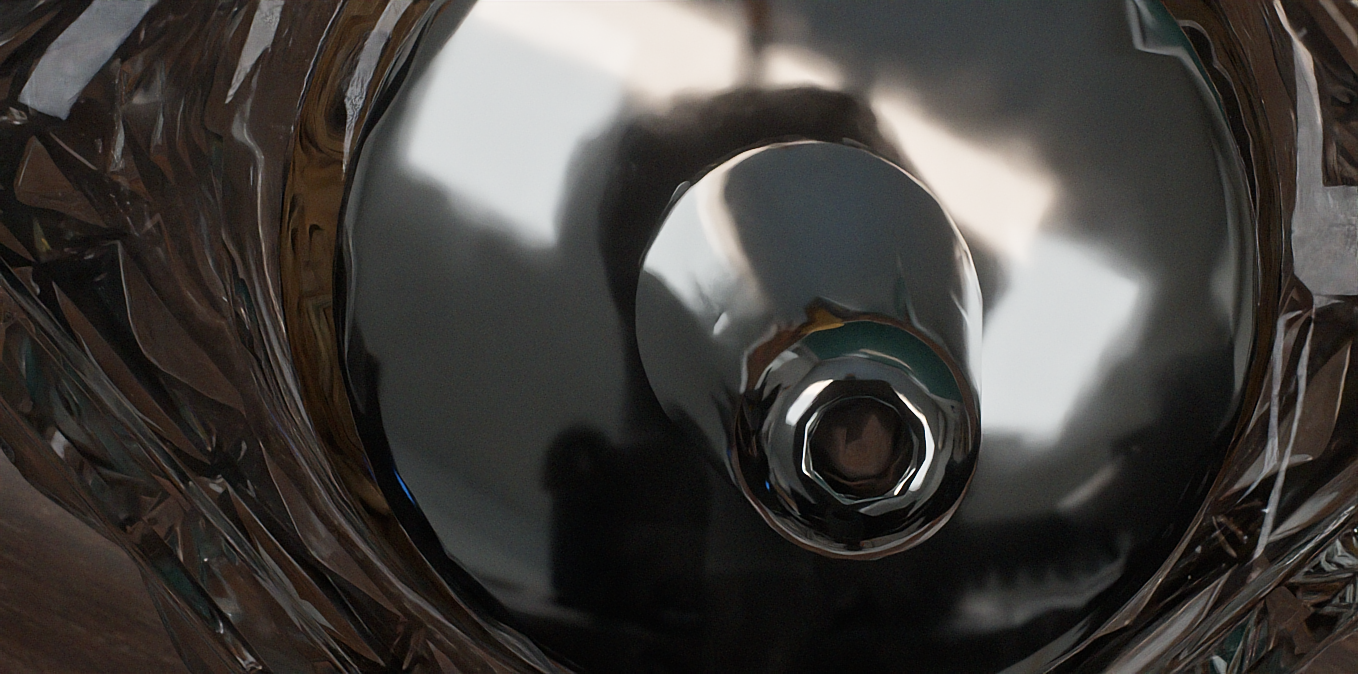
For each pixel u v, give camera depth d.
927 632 0.092
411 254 0.091
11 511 0.444
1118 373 0.091
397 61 0.091
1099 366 0.091
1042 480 0.091
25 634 0.442
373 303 0.092
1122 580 0.093
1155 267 0.091
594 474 0.091
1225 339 0.092
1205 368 0.092
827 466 0.068
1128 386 0.091
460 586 0.093
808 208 0.076
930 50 0.090
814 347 0.064
